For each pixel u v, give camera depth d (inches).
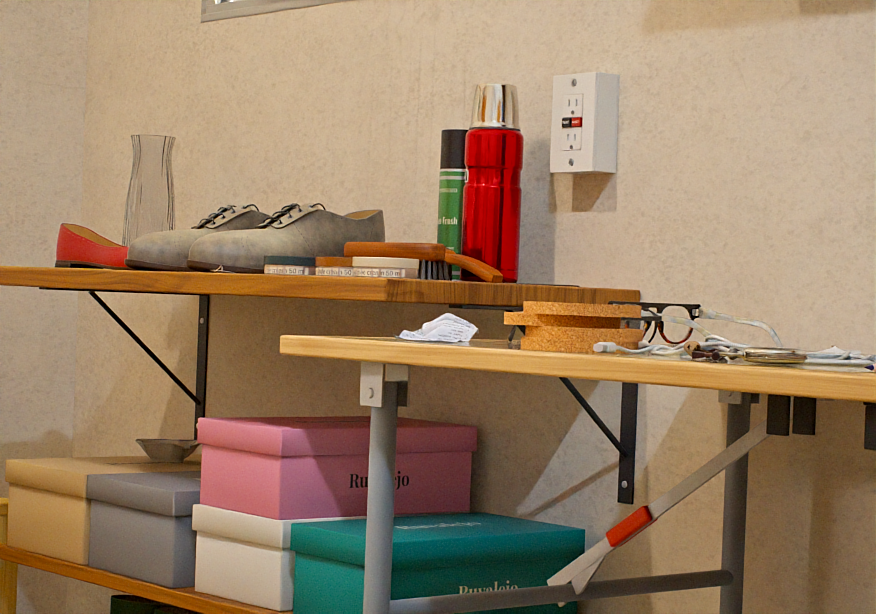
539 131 96.52
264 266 94.65
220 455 94.68
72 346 130.53
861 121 81.49
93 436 128.67
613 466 92.03
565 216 94.95
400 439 94.76
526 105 97.29
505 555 88.60
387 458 69.19
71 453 130.73
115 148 127.45
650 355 62.08
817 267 83.07
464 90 100.93
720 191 87.36
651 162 90.64
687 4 89.16
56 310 129.64
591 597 76.51
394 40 105.46
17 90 127.24
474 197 93.39
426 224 103.01
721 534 86.81
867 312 81.01
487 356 62.54
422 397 102.90
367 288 81.54
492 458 98.57
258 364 114.45
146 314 124.03
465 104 100.84
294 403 111.62
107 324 127.66
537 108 96.67
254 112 115.41
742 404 81.92
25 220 127.92
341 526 89.17
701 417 87.88
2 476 127.40
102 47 129.04
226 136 117.60
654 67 90.65
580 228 94.13
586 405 89.17
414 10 104.22
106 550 101.43
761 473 85.14
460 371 100.62
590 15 93.97
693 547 88.06
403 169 104.59
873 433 52.45
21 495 108.44
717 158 87.54
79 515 103.54
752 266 85.82
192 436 119.62
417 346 65.26
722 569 82.00
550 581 76.77
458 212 96.54
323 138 110.14
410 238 104.00
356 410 107.20
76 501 103.82
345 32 108.82
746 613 85.59
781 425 56.86
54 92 129.03
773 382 53.51
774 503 84.54
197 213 119.82
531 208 96.82
